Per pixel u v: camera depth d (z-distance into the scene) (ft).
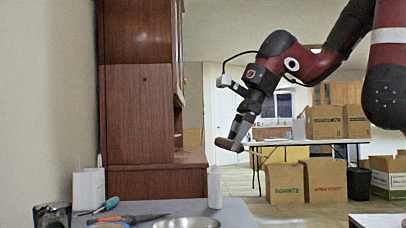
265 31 19.654
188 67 21.241
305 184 15.100
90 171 4.209
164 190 5.177
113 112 5.235
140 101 5.251
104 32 5.195
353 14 3.065
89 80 4.992
